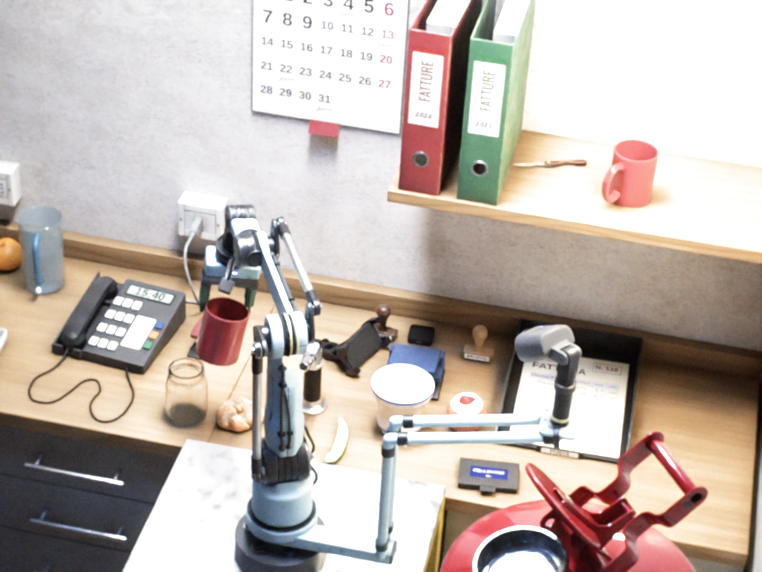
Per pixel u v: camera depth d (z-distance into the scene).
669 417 3.329
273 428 2.720
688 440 3.274
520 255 3.444
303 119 3.380
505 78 2.902
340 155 3.408
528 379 3.392
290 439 2.723
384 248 3.508
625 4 3.095
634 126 3.227
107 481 3.240
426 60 2.916
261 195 3.503
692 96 3.167
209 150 3.470
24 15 3.390
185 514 2.974
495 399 3.345
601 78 3.187
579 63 3.180
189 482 3.043
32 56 3.439
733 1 3.046
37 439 3.279
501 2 3.147
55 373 3.336
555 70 3.199
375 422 3.267
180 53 3.359
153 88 3.418
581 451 3.214
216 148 3.464
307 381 3.247
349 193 3.453
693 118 3.191
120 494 3.311
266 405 2.721
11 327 3.452
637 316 3.463
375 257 3.526
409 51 2.915
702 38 3.099
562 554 1.922
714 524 3.081
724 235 3.007
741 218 3.057
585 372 3.419
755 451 3.458
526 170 3.154
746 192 3.133
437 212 3.431
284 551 2.834
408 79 2.946
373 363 3.419
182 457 3.097
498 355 3.464
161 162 3.513
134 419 3.234
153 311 3.433
